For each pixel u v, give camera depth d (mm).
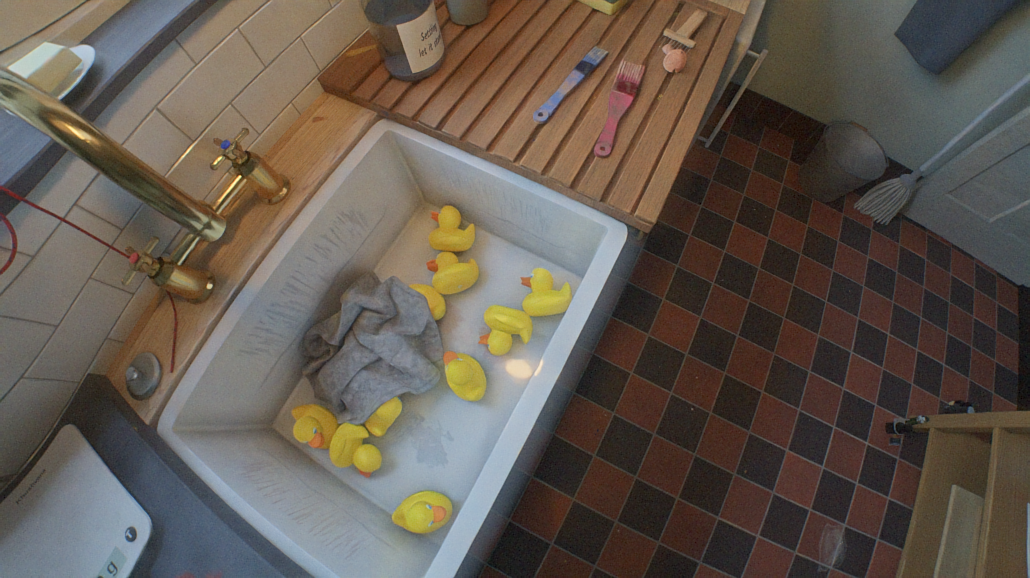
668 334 1333
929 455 1055
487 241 770
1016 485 802
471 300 725
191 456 407
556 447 1197
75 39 331
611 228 526
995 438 859
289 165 553
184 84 395
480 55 602
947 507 989
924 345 1312
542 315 678
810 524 1097
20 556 306
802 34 1262
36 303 318
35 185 276
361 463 571
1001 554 742
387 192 670
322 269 598
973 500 979
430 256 757
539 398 444
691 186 1559
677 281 1406
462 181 628
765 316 1358
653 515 1122
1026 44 853
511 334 702
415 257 756
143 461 366
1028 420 789
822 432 1205
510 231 715
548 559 1075
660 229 1484
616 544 1091
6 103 157
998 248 1335
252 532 368
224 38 415
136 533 320
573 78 572
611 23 642
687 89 578
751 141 1655
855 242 1475
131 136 362
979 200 1242
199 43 387
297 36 513
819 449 1185
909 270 1431
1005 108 1018
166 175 428
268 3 444
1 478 340
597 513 1125
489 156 545
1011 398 1222
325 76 583
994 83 983
